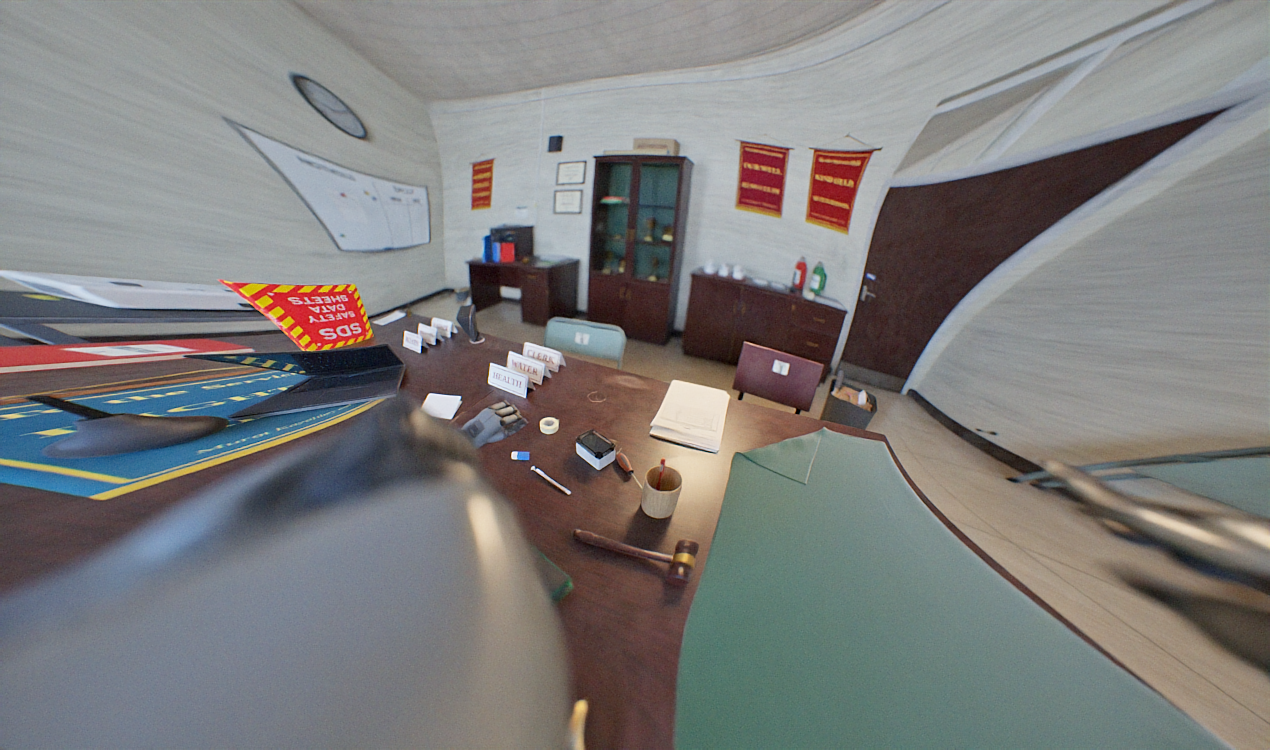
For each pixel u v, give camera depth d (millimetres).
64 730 75
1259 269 1655
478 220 3890
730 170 2602
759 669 380
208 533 148
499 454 785
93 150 2303
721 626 419
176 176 2414
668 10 1816
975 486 1661
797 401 1360
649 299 3090
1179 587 272
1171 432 1609
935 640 452
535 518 621
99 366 989
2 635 160
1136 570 276
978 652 458
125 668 80
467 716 66
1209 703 1118
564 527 612
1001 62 1849
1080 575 1335
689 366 2973
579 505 675
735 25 1880
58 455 658
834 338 2481
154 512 575
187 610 85
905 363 2635
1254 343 1587
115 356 1008
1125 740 446
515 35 2165
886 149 2039
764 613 438
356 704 67
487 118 3150
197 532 149
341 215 2891
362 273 3155
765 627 420
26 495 632
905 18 1860
